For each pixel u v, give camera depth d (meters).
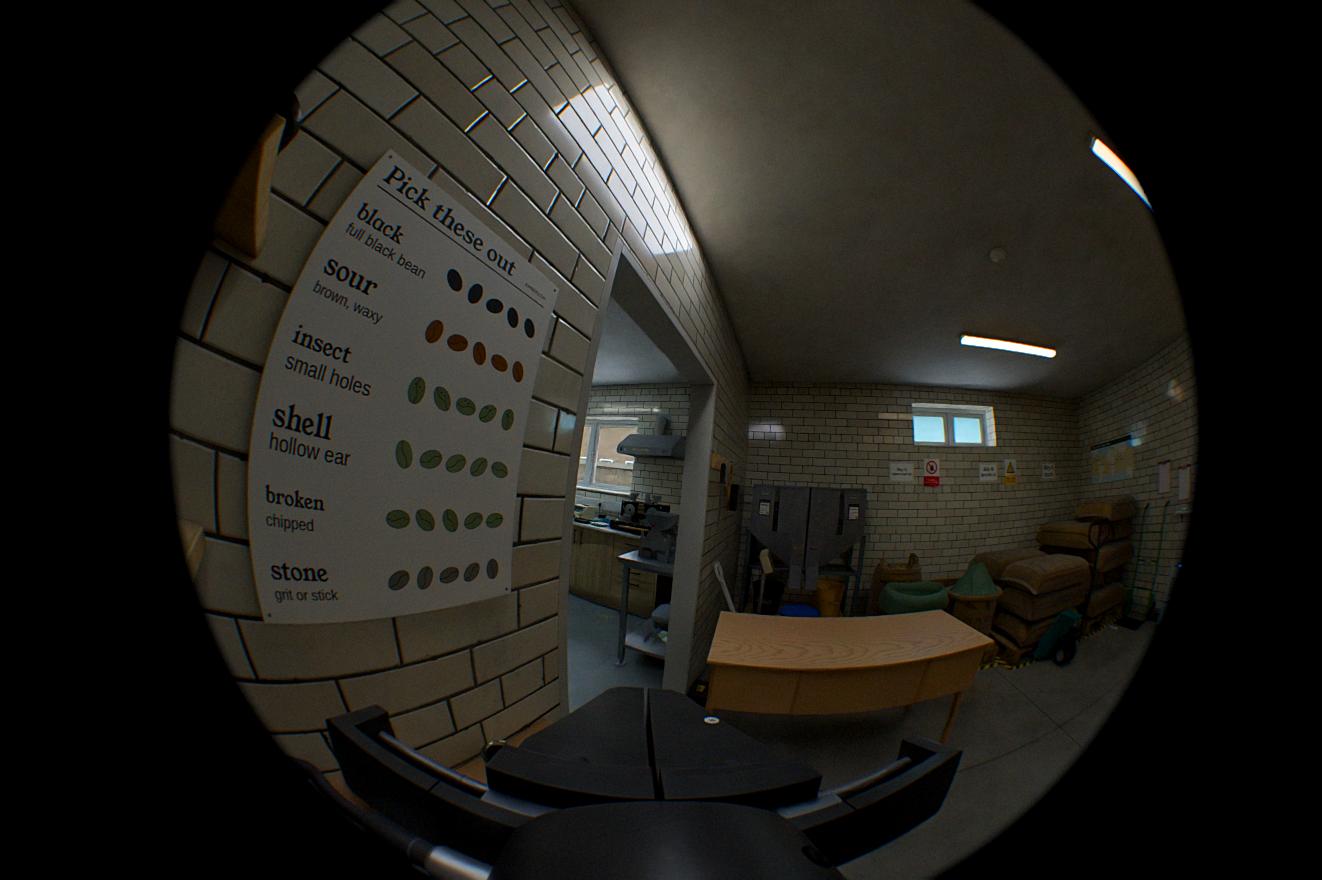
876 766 0.661
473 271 0.347
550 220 0.484
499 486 0.426
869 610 2.216
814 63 0.420
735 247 1.435
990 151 0.408
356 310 0.193
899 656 0.843
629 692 0.093
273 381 0.103
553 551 0.550
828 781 0.660
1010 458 2.204
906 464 2.697
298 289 0.113
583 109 0.473
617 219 0.709
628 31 0.366
